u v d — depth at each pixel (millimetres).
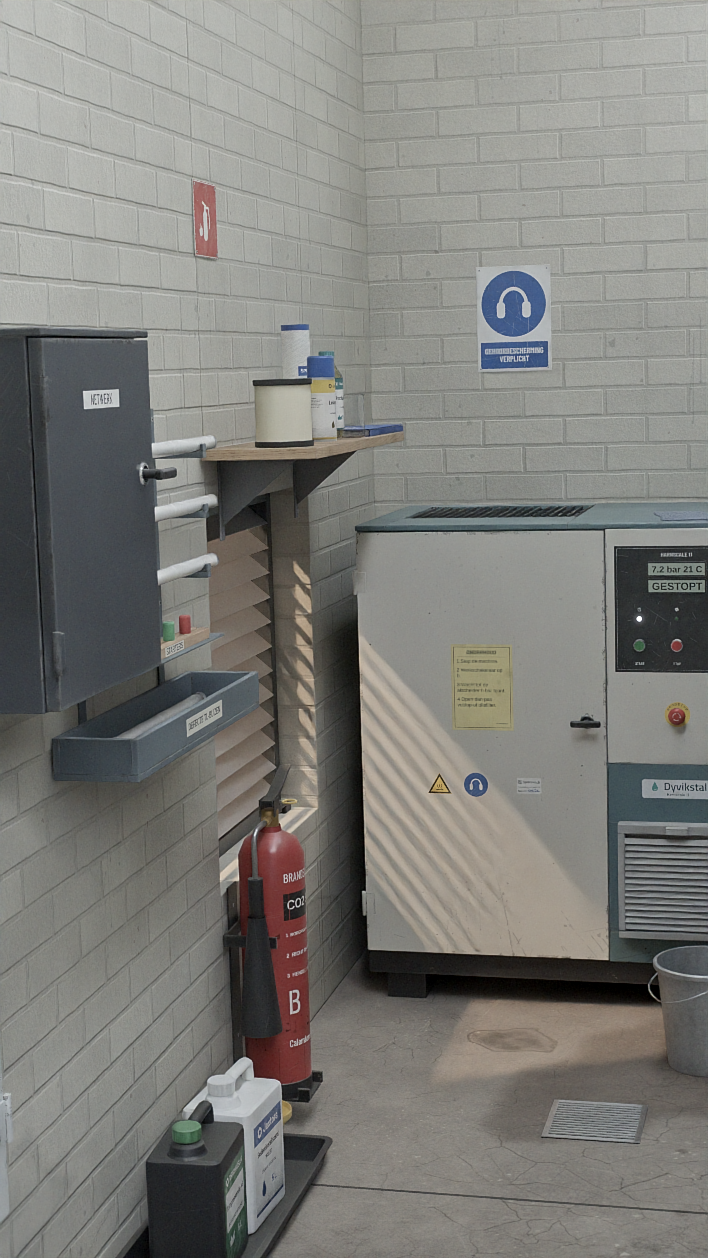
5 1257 2929
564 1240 3478
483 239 5160
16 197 2957
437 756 4692
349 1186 3733
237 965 4072
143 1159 3526
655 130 5018
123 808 3420
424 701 4680
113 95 3361
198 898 3834
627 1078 4252
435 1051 4454
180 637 3439
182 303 3727
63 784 3148
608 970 4686
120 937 3407
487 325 5185
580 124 5060
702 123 4988
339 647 4952
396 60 5149
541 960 4722
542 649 4595
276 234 4368
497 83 5095
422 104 5149
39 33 3043
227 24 4004
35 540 2581
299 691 4720
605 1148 3878
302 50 4582
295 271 4527
